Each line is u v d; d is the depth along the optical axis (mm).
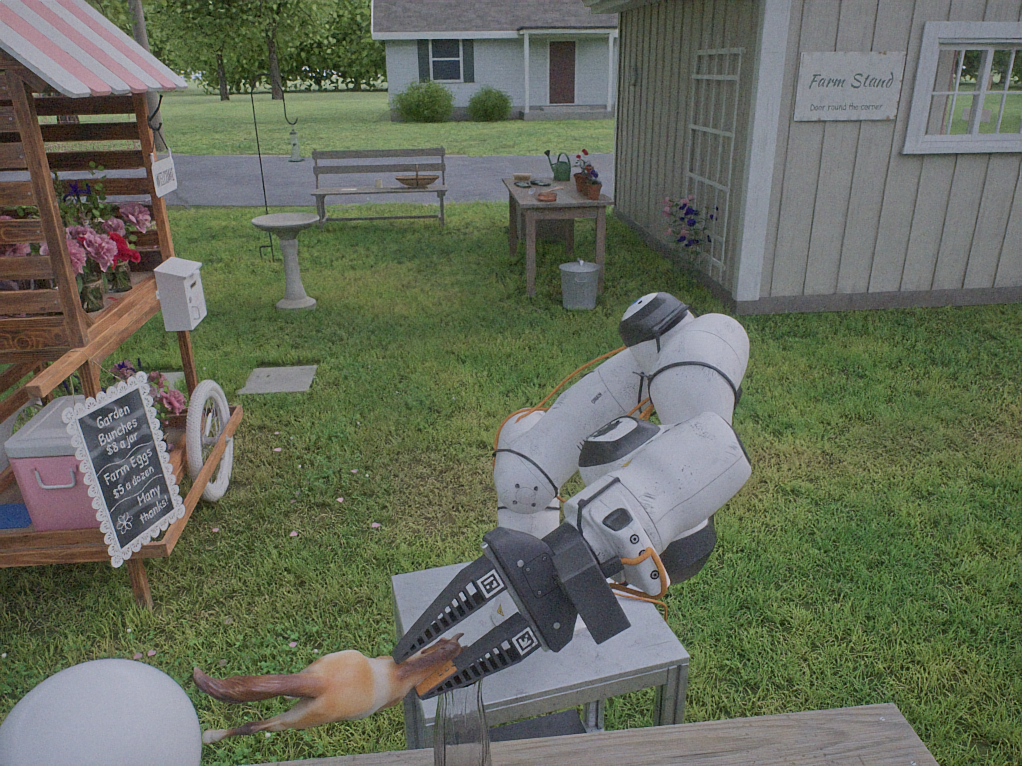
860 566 2745
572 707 2141
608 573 621
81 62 2132
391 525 3052
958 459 3464
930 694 2153
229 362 4729
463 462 3533
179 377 4547
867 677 2260
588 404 1231
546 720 1733
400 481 3367
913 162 5280
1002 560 2781
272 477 3406
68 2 2528
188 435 2953
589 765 1089
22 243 2136
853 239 5450
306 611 2557
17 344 2182
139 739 730
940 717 2115
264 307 5854
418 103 24945
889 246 5499
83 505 2444
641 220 8011
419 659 660
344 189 8593
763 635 2418
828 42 4917
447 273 6755
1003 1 4931
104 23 2650
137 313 2603
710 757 1099
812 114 5052
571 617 677
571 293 5675
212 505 3172
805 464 3473
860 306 5640
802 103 5018
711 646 2359
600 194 6087
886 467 3408
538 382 4392
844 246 5444
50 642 2401
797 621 2458
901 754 1098
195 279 2939
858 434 3717
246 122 27076
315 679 563
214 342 5110
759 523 3013
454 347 4926
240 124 26207
